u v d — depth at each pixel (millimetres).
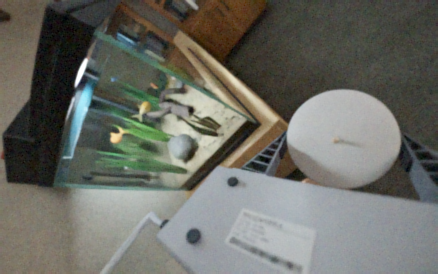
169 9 1272
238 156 402
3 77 413
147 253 365
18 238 228
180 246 57
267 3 1394
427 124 520
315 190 58
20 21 659
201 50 681
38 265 222
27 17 723
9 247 215
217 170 93
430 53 554
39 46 123
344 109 97
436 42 550
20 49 539
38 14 823
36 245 238
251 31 1459
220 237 55
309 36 1017
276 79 1137
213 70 576
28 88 455
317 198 54
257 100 402
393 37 657
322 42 940
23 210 259
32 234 245
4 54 470
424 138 518
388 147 78
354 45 793
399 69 620
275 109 1086
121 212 403
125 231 373
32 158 197
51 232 268
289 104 1019
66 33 127
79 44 138
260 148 444
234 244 51
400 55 625
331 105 103
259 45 1340
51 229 271
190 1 1158
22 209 259
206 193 79
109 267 75
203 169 437
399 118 590
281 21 1225
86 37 137
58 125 184
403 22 637
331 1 940
